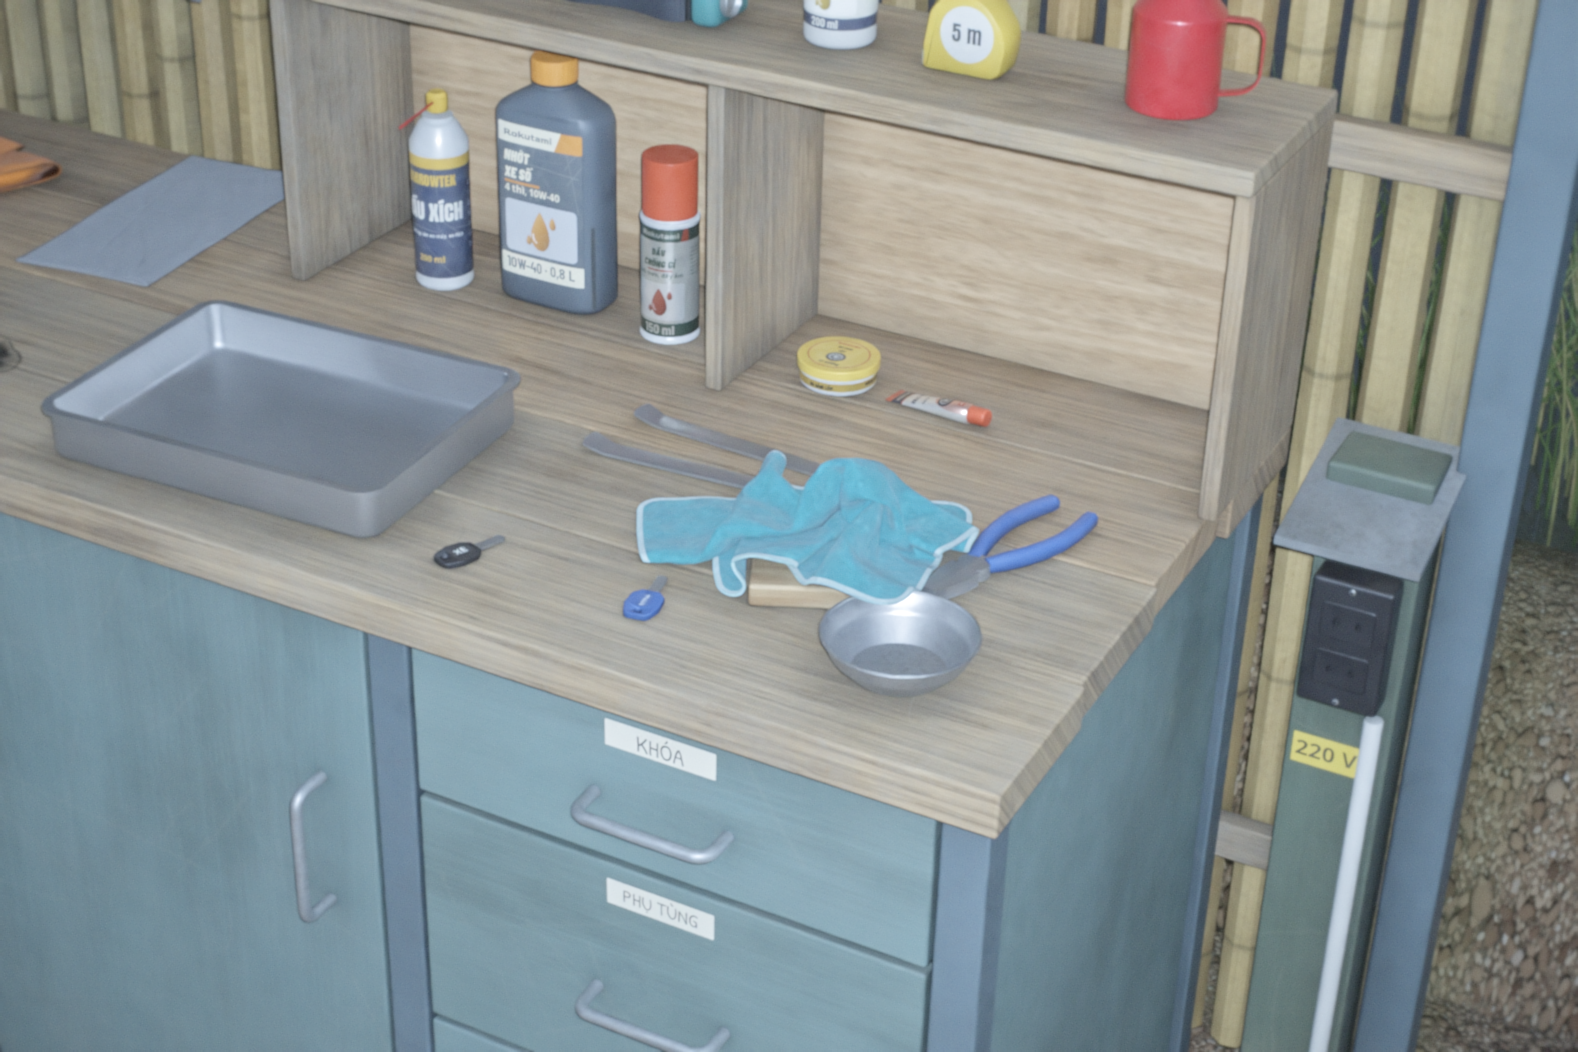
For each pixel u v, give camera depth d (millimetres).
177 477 2033
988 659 1854
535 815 1965
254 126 2735
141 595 2074
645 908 1951
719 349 2198
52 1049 2430
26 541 2114
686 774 1868
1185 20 1930
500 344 2290
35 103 2883
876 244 2298
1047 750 1781
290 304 2352
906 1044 1882
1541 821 2801
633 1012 2011
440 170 2326
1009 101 1998
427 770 2002
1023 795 1756
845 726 1775
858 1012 1891
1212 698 2285
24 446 2101
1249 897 2551
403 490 2000
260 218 2524
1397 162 2115
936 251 2271
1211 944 2623
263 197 2564
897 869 1810
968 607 1916
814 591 1900
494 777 1968
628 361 2266
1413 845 2364
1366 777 2278
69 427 2061
